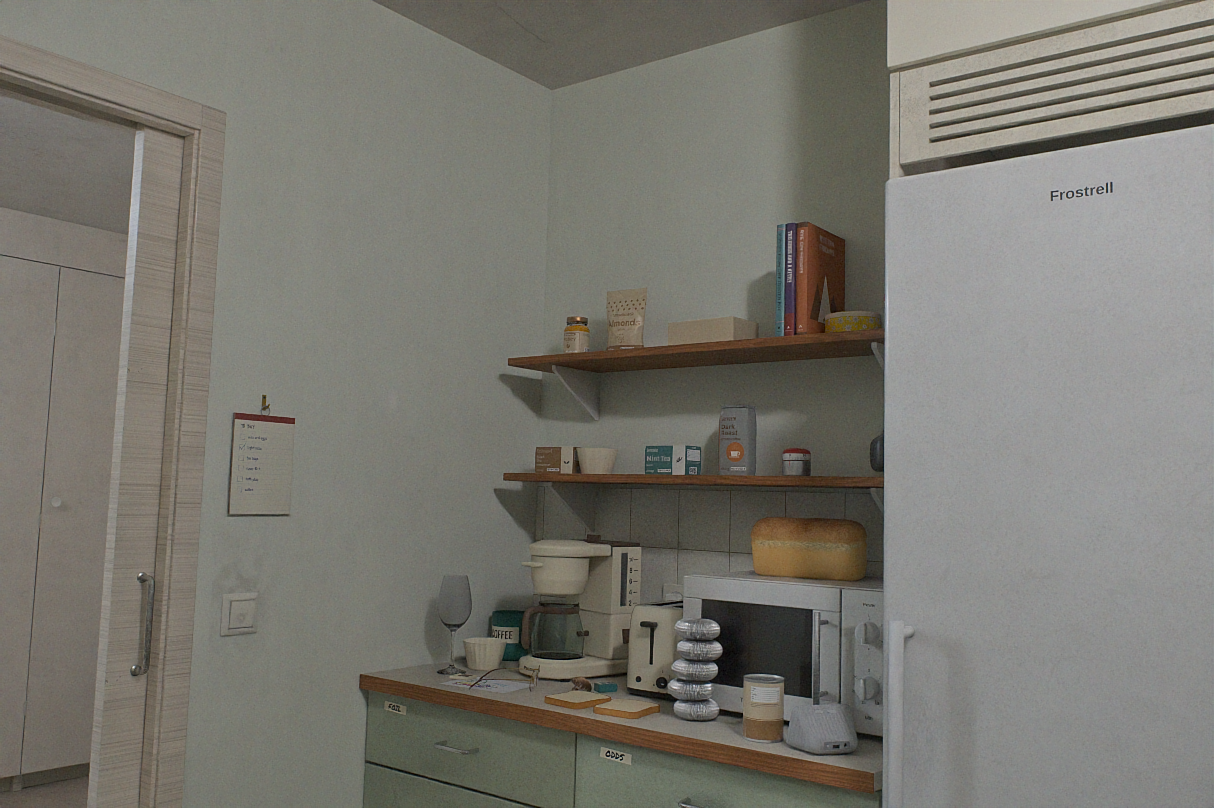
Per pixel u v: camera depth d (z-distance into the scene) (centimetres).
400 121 258.3
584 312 289.7
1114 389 144.2
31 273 458.9
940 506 157.5
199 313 212.3
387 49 255.8
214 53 218.4
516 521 286.7
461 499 270.5
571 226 295.5
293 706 228.2
